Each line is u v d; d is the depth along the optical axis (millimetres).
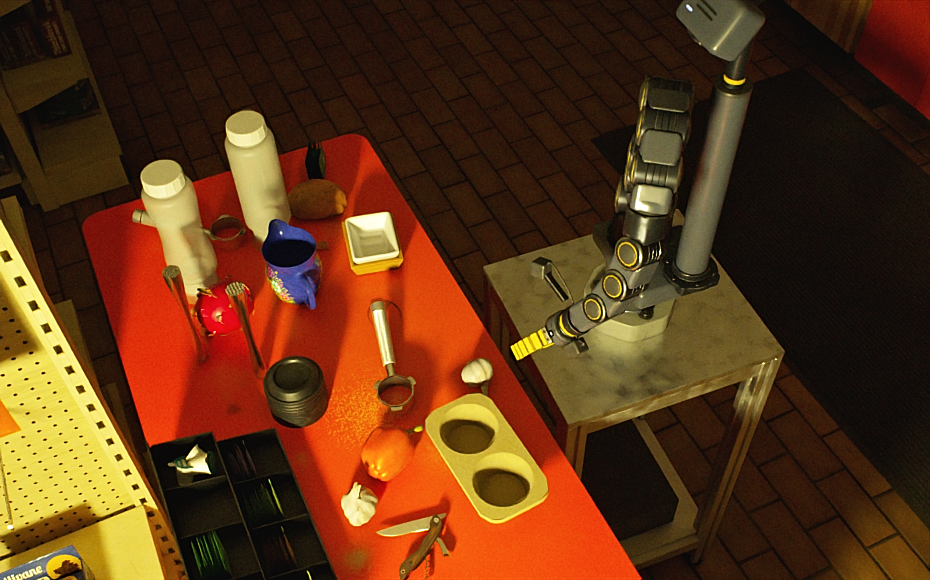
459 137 3391
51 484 1675
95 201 3226
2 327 1389
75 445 1632
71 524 1777
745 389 1823
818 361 2737
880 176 3211
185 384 1666
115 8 3948
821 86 3522
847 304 2867
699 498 2477
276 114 3494
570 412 1646
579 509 1498
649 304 1590
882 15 3264
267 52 3734
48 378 1498
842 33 3465
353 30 3813
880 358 2739
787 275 2944
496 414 1555
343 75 3631
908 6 3149
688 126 1208
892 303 2865
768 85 3529
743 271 2958
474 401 1572
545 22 3818
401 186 3239
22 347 1431
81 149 3166
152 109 3528
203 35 3814
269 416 1620
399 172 3283
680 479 2355
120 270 1839
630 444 2289
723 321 1764
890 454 2541
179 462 1459
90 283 2993
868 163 3253
